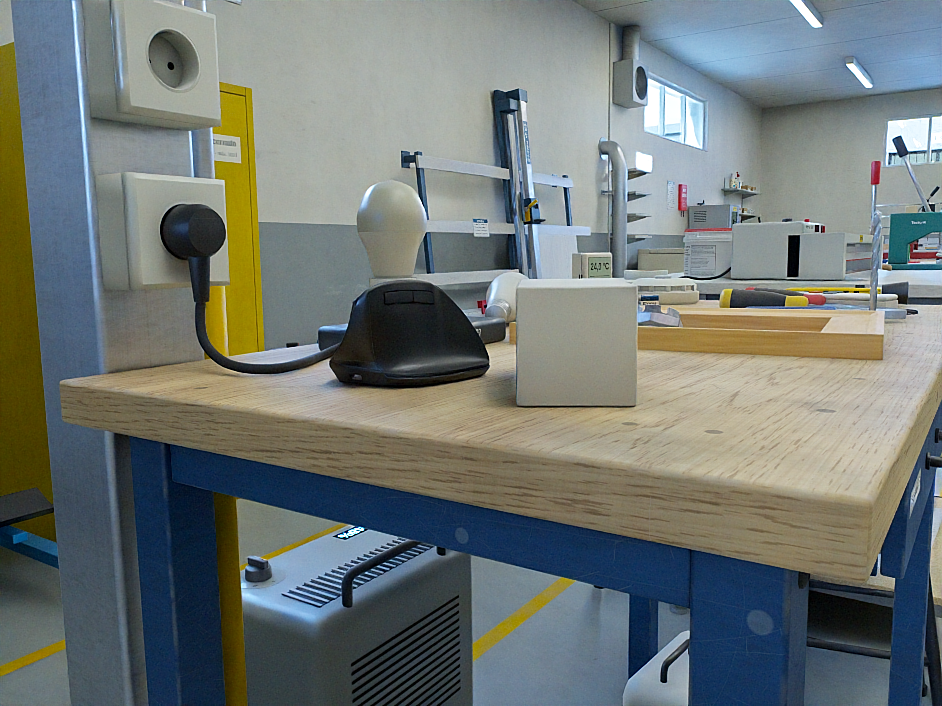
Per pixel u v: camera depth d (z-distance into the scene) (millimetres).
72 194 559
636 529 303
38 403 2563
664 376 510
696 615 324
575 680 1800
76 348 580
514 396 447
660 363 570
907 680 1110
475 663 1881
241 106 3080
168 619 543
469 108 5241
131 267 538
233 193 3073
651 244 8090
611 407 412
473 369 509
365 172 4431
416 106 4775
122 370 576
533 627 2057
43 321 602
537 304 408
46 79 561
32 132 580
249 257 3157
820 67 8833
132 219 532
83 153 547
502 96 5453
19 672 1871
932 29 7354
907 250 2749
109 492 577
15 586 2364
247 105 3104
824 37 7578
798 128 11102
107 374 556
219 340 685
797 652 321
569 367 410
